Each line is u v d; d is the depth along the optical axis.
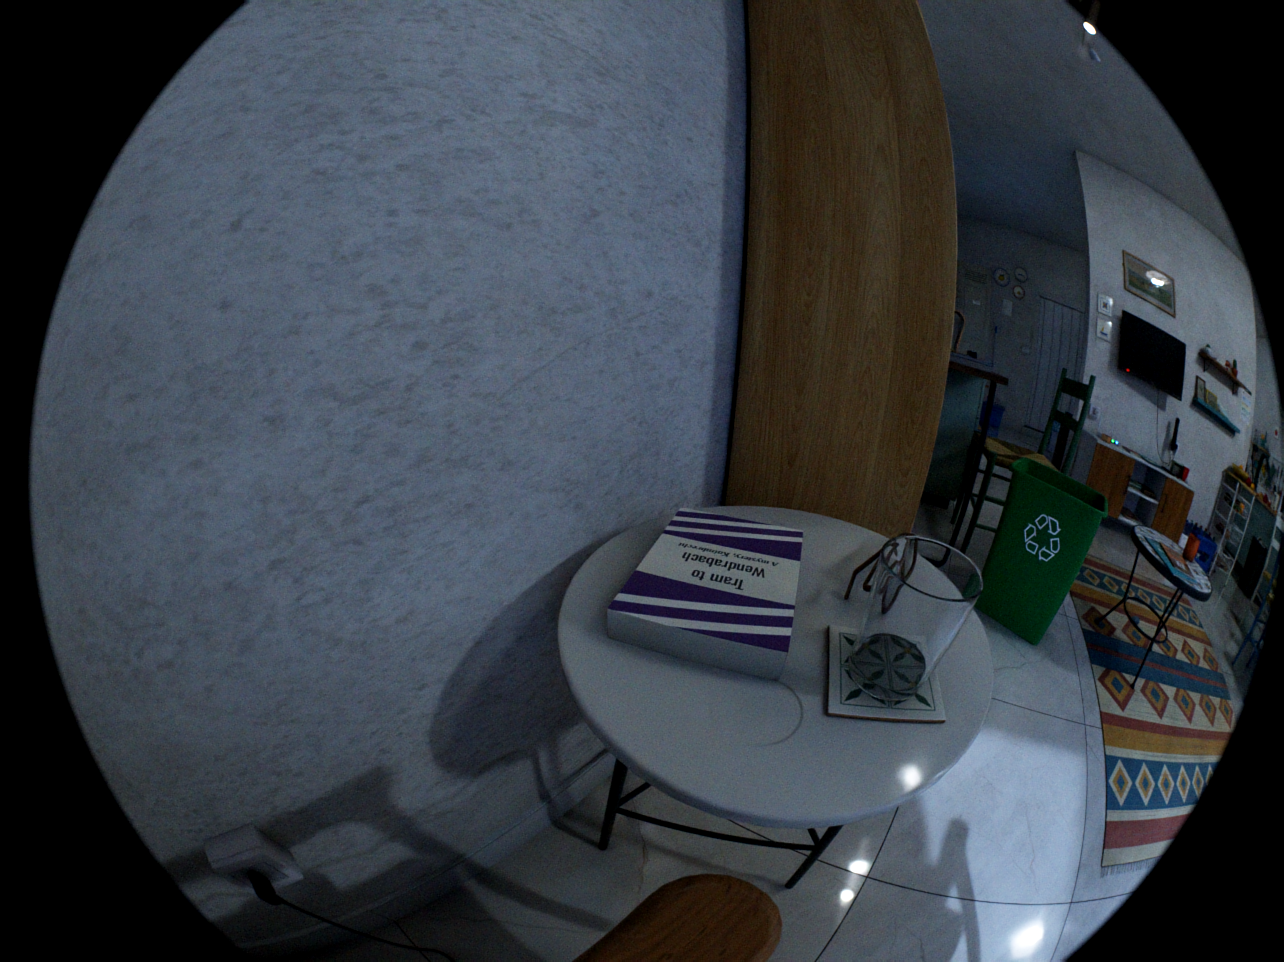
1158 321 1.044
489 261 0.275
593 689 0.256
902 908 0.319
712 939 0.086
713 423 0.612
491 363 0.308
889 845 0.463
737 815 0.175
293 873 0.133
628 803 0.610
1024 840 0.330
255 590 0.181
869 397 0.497
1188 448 1.027
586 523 0.452
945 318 0.401
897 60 0.273
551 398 0.368
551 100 0.246
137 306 0.064
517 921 0.346
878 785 0.176
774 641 0.266
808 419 0.560
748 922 0.093
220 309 0.124
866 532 0.470
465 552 0.335
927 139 0.316
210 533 0.148
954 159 2.346
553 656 0.465
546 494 0.395
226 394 0.145
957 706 0.220
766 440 0.610
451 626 0.337
